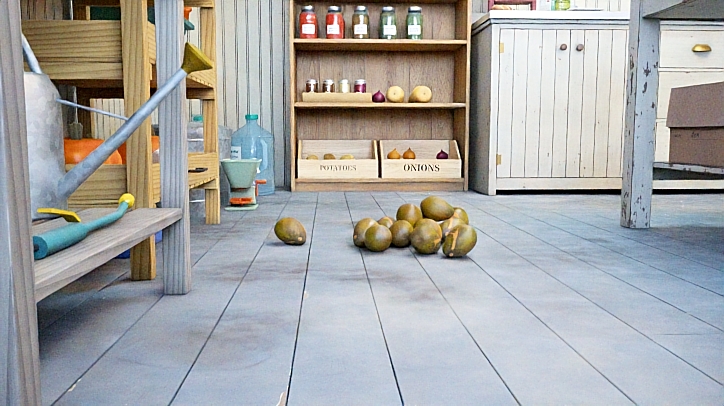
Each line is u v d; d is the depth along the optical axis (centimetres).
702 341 97.0
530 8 344.5
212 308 115.1
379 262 156.0
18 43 57.2
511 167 322.0
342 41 336.2
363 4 366.6
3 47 54.5
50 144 106.8
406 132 375.6
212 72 210.6
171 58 119.9
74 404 74.4
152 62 138.3
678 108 193.8
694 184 327.5
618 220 231.3
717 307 116.0
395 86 346.3
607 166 324.3
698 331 101.9
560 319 108.4
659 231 205.5
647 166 209.8
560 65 317.7
